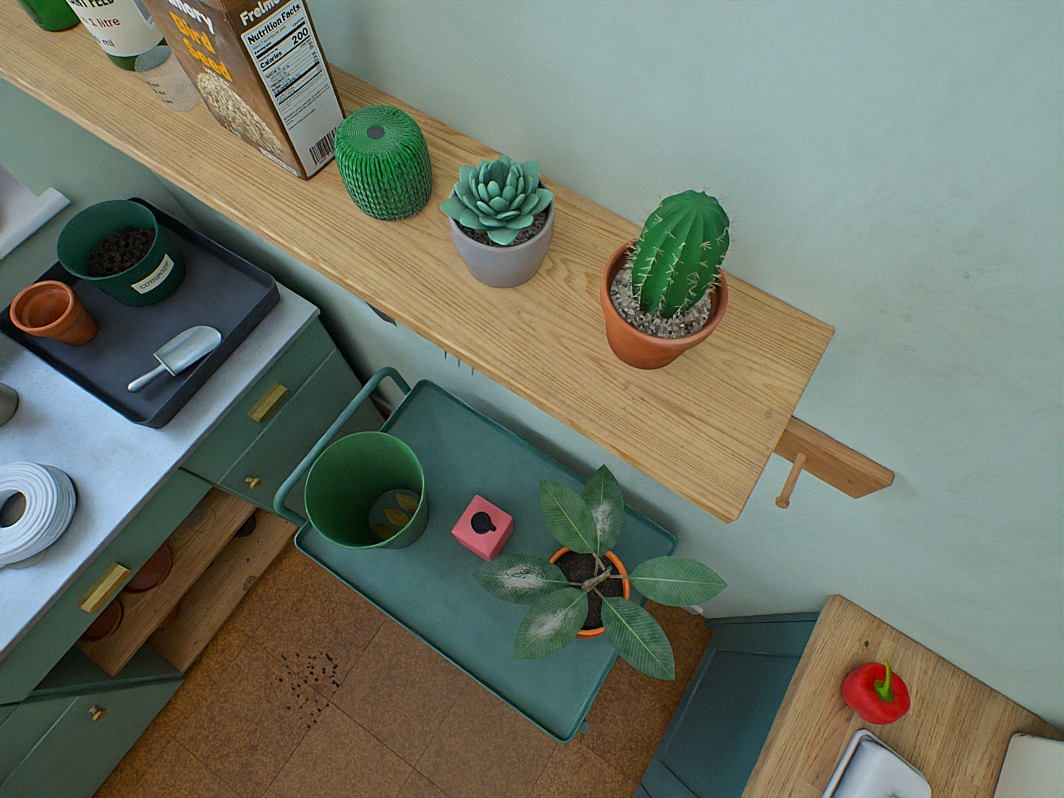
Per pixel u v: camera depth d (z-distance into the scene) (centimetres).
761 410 46.3
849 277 44.2
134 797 161.6
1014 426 46.9
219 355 114.5
